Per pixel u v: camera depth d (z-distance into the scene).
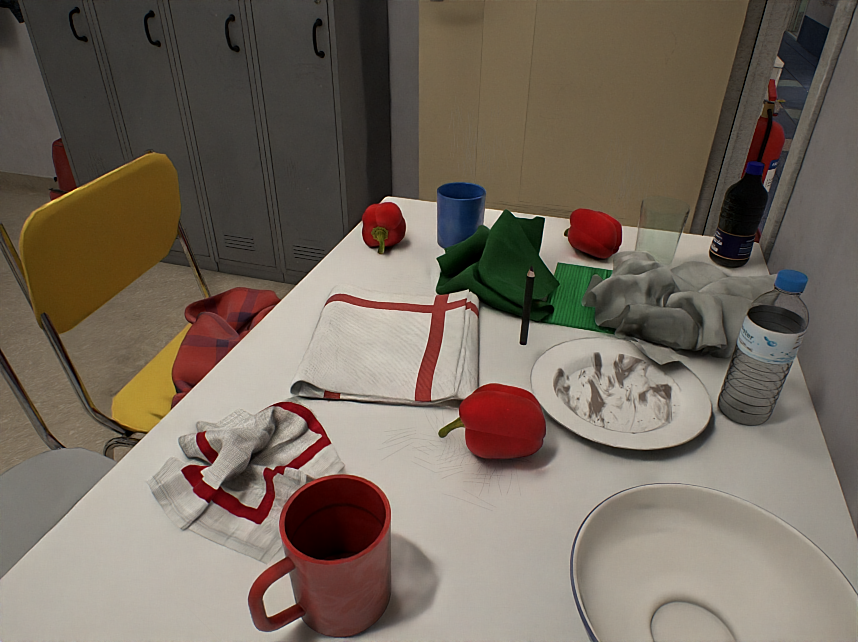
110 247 1.140
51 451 1.039
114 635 0.470
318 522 0.498
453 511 0.572
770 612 0.461
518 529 0.556
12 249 0.962
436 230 1.105
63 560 0.525
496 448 0.594
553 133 1.991
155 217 1.252
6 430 1.706
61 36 2.137
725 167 1.923
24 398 1.014
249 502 0.578
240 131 2.116
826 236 0.804
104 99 2.219
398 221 1.004
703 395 0.687
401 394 0.701
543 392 0.691
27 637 0.468
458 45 1.940
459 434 0.659
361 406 0.697
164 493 0.577
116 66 2.132
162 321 2.182
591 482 0.603
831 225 0.793
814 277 0.822
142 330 2.133
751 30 1.730
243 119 2.089
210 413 0.685
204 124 2.146
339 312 0.826
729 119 1.862
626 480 0.606
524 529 0.556
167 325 2.160
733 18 1.686
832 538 0.550
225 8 1.906
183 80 2.082
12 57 2.814
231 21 1.922
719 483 0.603
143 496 0.585
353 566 0.423
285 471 0.600
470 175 2.152
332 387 0.707
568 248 1.046
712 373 0.753
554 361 0.742
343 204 2.142
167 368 1.228
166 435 0.655
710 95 1.799
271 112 2.043
